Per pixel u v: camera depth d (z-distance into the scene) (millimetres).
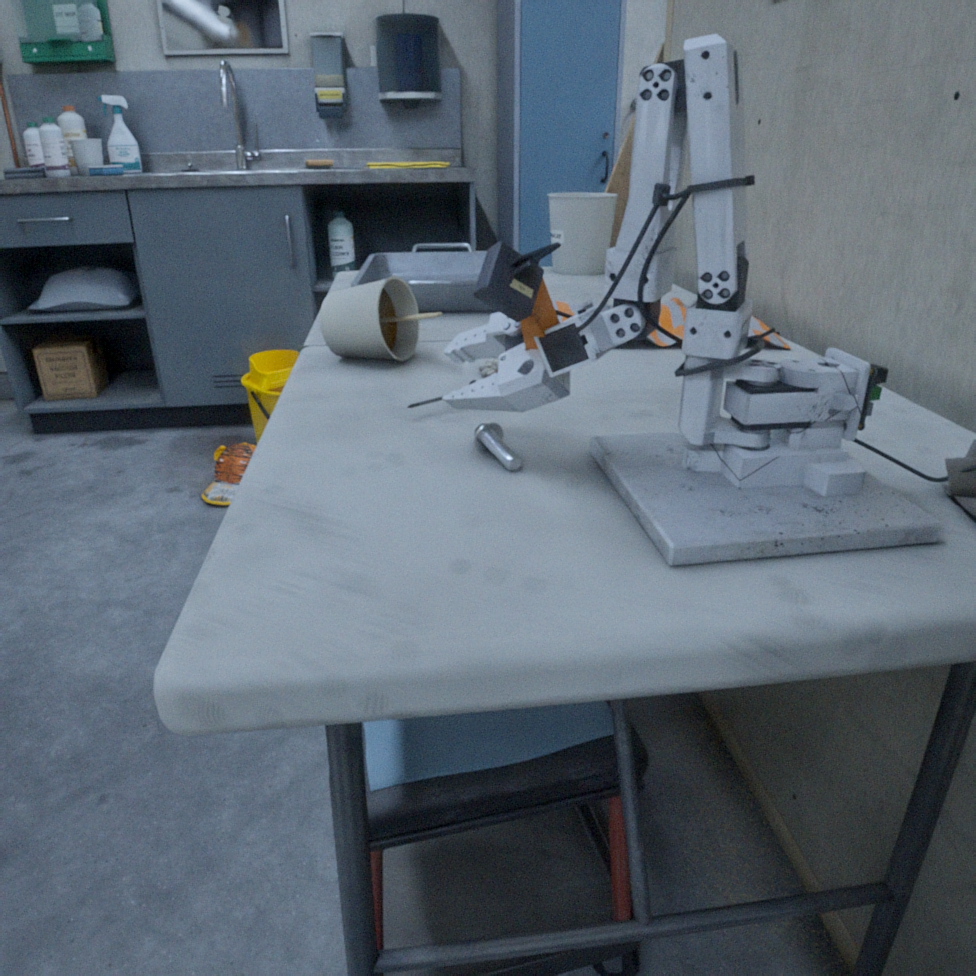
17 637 1553
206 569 407
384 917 893
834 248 860
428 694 342
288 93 2736
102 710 1350
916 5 687
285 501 483
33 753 1247
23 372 2621
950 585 386
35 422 2677
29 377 2663
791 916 628
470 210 2518
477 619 361
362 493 494
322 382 730
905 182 727
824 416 458
